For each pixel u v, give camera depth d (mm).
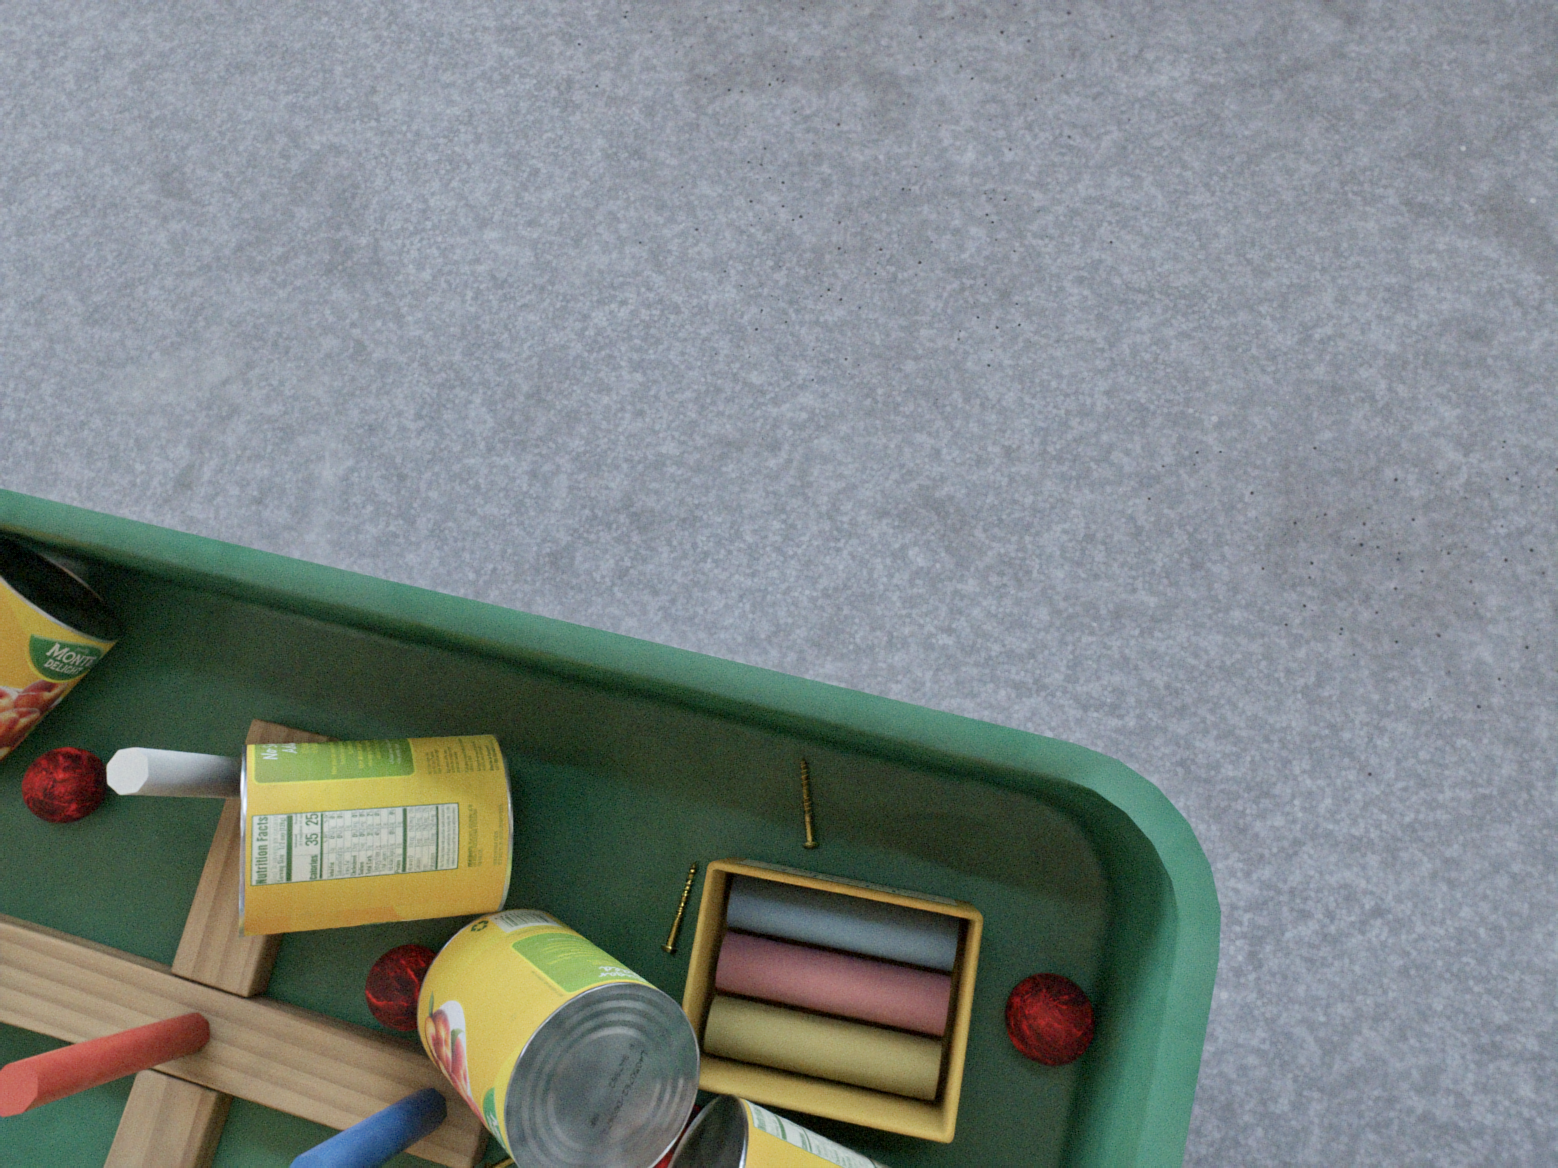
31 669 533
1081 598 761
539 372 840
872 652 768
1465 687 722
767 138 860
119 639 571
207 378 869
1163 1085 381
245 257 888
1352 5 831
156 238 902
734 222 848
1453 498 748
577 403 831
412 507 828
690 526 801
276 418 855
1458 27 818
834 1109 453
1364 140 808
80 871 567
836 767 537
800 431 807
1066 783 407
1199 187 814
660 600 792
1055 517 774
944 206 832
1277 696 734
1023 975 509
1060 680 751
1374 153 805
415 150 892
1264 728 730
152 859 564
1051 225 819
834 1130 504
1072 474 779
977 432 793
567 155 876
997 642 760
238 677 580
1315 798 718
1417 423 761
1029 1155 493
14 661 528
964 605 768
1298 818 716
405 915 480
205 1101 519
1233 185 811
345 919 470
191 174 911
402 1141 460
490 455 830
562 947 460
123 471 860
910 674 762
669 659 431
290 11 935
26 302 903
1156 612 753
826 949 517
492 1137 519
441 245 871
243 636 584
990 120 842
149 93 933
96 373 881
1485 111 803
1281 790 721
